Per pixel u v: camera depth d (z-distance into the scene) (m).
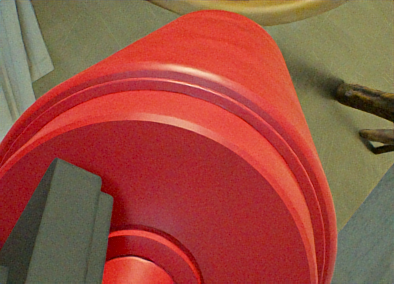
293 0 0.403
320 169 0.102
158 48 0.117
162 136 0.086
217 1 0.388
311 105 0.584
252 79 0.111
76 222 0.068
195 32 0.150
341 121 0.603
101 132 0.086
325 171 0.610
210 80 0.099
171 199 0.087
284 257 0.088
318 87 0.582
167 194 0.087
